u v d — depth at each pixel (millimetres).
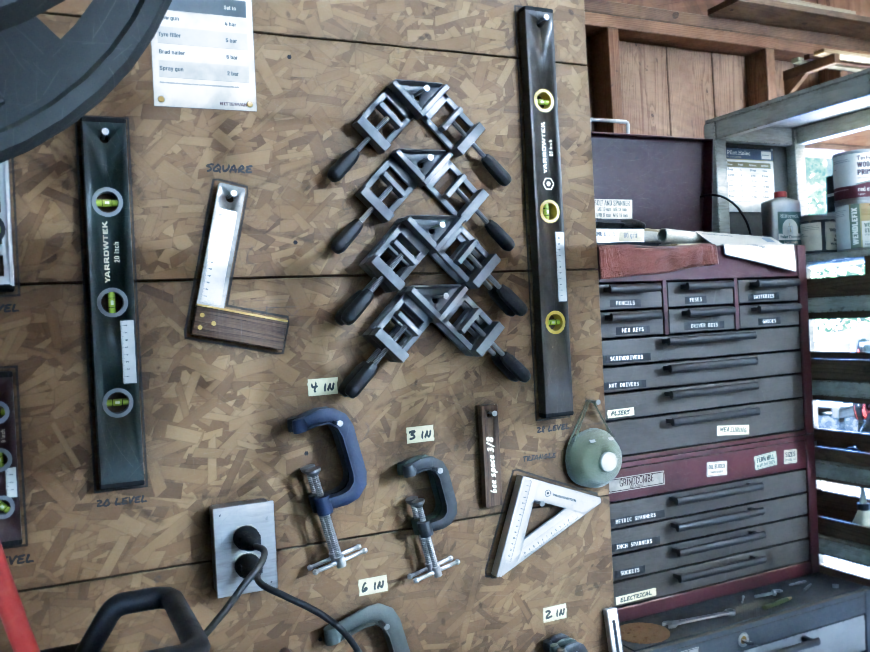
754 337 1898
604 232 1923
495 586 1429
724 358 1904
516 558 1427
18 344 1124
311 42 1306
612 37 2420
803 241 2196
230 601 1057
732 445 1916
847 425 8413
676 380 1843
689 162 2284
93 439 1162
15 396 1121
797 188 2518
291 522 1280
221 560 1194
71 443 1150
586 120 1525
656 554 1812
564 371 1468
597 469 1462
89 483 1159
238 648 1242
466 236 1370
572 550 1497
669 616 1790
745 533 1923
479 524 1418
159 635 1195
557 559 1483
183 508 1212
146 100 1200
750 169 2470
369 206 1324
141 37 456
